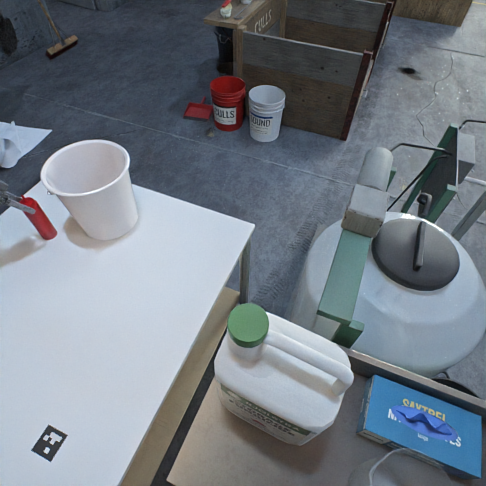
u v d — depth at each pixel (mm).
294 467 708
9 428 830
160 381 911
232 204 2420
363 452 727
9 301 1047
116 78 3523
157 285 1096
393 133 3010
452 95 3458
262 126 2758
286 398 544
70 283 1093
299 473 701
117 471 782
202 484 686
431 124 3115
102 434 828
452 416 715
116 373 921
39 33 3872
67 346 964
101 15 4613
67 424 840
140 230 1238
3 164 2536
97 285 1091
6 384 895
